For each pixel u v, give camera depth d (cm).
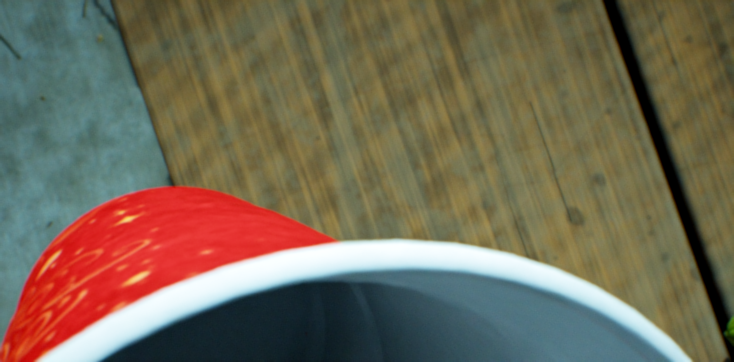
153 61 32.5
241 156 32.2
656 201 30.3
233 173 32.2
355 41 31.5
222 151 32.2
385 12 31.4
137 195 16.2
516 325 9.6
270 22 31.9
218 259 10.2
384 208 31.5
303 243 11.1
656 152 30.5
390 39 31.4
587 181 30.6
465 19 31.0
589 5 30.5
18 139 125.0
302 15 31.8
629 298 30.5
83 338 6.9
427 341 14.1
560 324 9.0
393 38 31.4
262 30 32.0
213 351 18.6
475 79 31.0
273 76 32.0
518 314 9.3
